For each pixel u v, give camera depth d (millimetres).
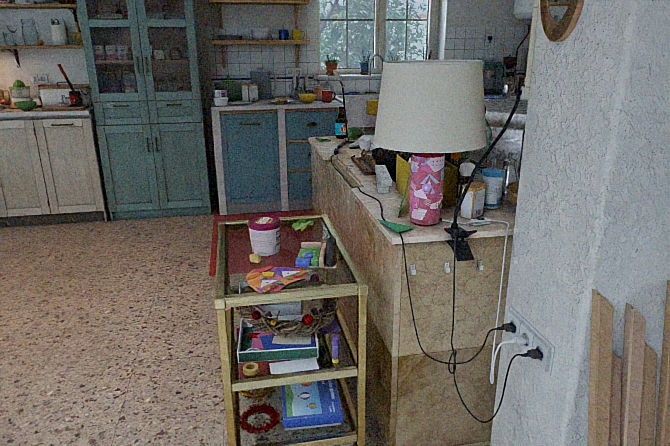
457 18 4864
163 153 4187
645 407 1317
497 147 3217
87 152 4047
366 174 2251
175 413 2073
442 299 1661
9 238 3929
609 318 1230
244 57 4606
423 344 1702
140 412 2079
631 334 1257
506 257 1658
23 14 4184
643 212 1190
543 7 1297
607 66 1115
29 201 4086
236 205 4433
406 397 1757
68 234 4004
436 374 1751
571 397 1334
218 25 4487
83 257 3576
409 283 1619
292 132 4317
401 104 1436
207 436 1951
